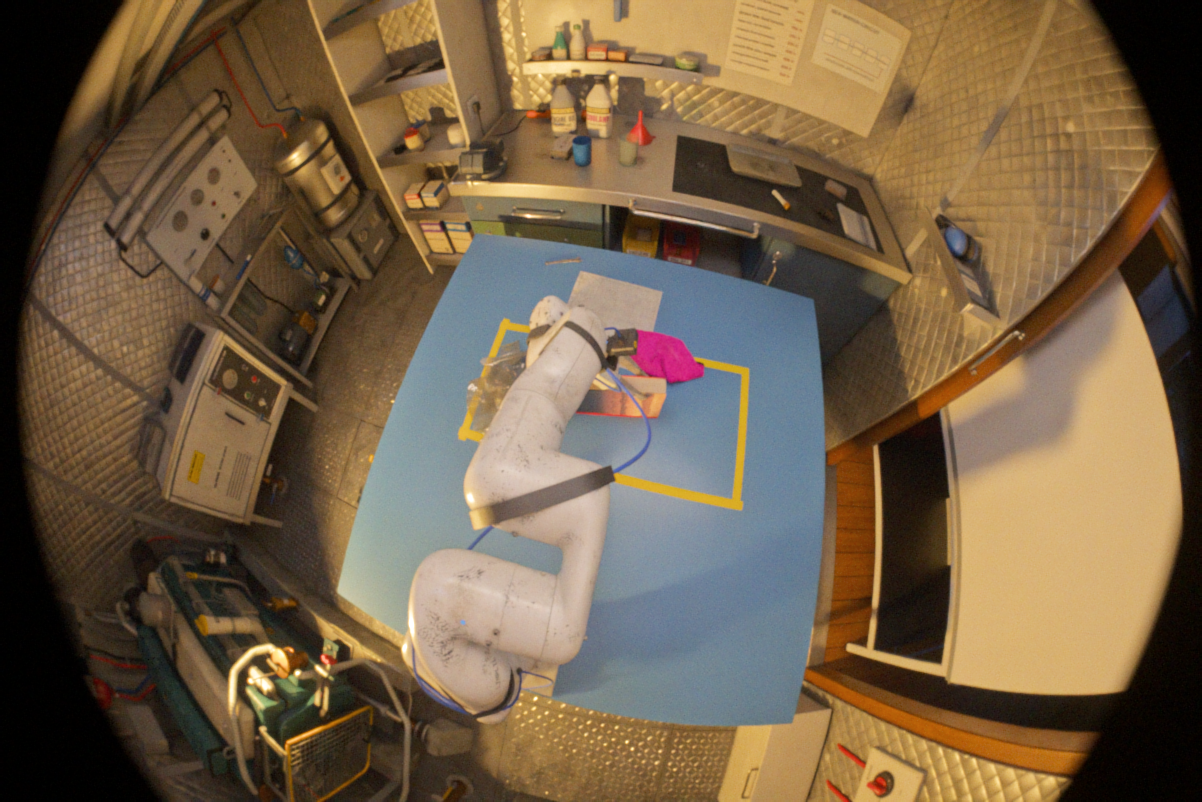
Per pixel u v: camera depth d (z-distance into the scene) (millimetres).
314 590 1226
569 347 421
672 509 789
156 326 678
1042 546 346
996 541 538
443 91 1286
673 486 812
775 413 888
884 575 1092
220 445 934
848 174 1226
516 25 1001
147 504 578
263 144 1113
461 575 259
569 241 1312
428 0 859
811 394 911
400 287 2040
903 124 900
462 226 1770
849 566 1322
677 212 1065
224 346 939
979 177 549
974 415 758
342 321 1939
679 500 798
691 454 845
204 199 791
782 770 715
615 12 885
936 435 1354
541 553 745
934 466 1283
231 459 1002
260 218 1283
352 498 1462
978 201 575
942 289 790
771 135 1239
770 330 1001
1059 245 286
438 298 1988
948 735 300
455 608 242
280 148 1126
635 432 870
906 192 959
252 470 1143
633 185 1086
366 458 1557
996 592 467
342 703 747
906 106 844
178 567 549
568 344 422
